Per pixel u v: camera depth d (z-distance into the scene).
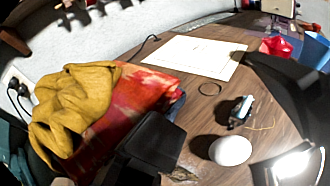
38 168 0.078
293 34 0.268
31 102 0.176
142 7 0.280
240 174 0.098
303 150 0.080
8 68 0.078
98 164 0.090
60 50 0.198
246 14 0.453
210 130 0.147
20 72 0.120
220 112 0.160
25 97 0.153
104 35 0.270
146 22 0.335
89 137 0.116
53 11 0.103
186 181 0.105
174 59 0.254
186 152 0.133
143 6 0.279
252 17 0.409
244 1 0.492
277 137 0.116
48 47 0.164
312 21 0.447
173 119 0.150
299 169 0.061
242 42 0.260
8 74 0.083
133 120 0.115
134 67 0.163
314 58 0.116
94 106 0.088
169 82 0.124
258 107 0.151
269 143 0.115
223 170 0.107
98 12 0.203
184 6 0.380
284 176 0.063
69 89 0.087
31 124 0.056
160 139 0.062
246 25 0.336
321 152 0.058
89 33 0.233
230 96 0.173
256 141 0.122
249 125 0.138
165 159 0.054
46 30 0.128
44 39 0.140
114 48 0.322
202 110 0.168
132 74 0.154
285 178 0.060
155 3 0.295
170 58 0.259
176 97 0.143
